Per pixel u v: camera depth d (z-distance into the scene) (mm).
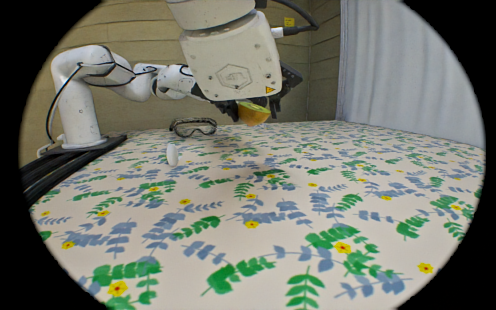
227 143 624
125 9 1079
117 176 359
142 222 220
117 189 304
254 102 390
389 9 756
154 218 228
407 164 399
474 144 553
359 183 316
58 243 170
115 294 124
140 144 632
